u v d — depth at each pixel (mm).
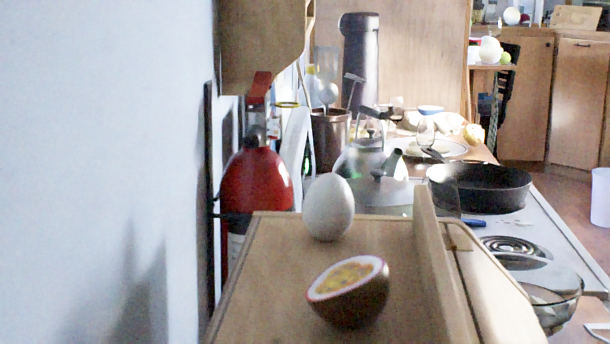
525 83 5673
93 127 500
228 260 945
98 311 520
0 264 365
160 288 707
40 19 407
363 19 2845
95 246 510
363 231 719
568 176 5765
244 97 916
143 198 636
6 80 367
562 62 5572
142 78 624
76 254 473
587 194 5388
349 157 1996
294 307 565
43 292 420
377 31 2879
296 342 515
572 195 5361
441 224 740
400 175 1994
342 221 676
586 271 1611
